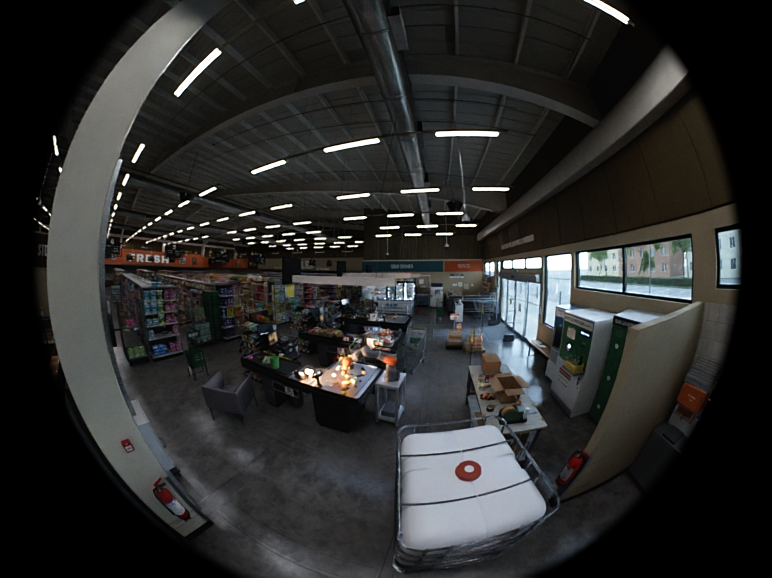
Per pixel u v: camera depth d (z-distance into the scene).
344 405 2.370
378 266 14.802
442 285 13.058
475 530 0.356
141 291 2.822
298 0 0.725
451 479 0.830
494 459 0.933
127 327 2.190
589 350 1.937
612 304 2.098
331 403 2.497
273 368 2.912
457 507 0.571
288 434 2.197
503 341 6.077
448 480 0.826
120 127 0.353
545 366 3.624
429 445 1.229
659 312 1.004
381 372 3.173
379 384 2.768
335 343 4.690
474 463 0.913
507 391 1.935
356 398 2.332
